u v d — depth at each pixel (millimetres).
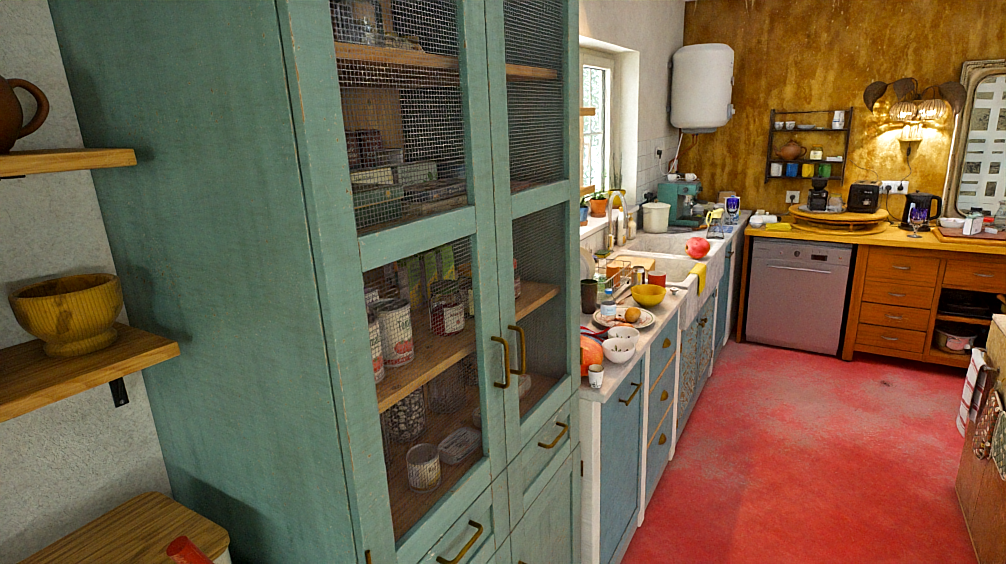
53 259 881
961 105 3365
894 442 2731
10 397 679
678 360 2539
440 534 952
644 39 3367
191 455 994
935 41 3427
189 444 986
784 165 4042
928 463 2564
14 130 699
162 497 934
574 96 1241
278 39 600
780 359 3671
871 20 3562
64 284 847
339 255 682
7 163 643
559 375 1483
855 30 3619
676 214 3702
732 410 3070
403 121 1532
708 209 4194
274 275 717
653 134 3756
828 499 2351
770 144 4035
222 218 745
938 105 3374
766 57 3921
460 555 952
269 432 829
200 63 681
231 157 699
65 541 841
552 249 1391
